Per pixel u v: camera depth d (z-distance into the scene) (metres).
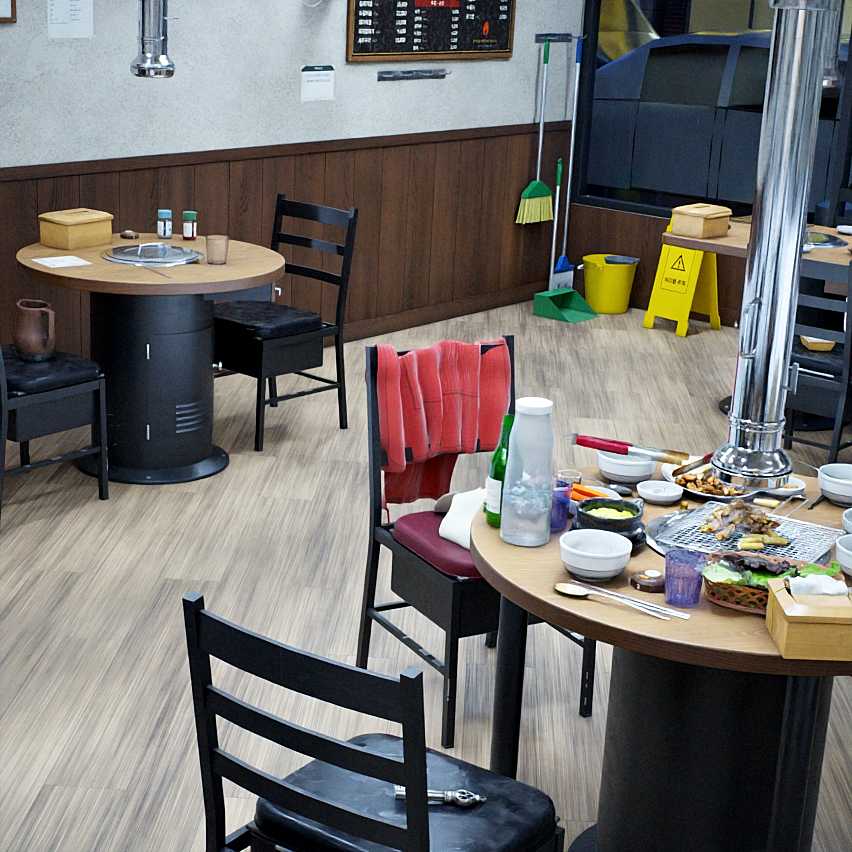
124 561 4.711
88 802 3.391
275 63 6.707
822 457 6.080
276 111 6.773
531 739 3.765
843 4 6.169
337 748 2.229
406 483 4.065
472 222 8.044
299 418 6.229
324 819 2.293
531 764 3.649
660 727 2.935
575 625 2.647
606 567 2.746
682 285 7.952
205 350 5.437
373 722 3.808
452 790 2.601
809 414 6.460
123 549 4.803
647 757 2.968
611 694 3.078
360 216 7.354
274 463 5.673
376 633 4.305
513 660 2.992
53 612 4.331
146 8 5.154
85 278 5.023
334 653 4.170
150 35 5.177
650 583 2.743
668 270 8.017
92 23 5.915
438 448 3.992
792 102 2.739
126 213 6.246
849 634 2.500
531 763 3.653
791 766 2.651
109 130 6.088
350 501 5.323
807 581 2.547
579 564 2.752
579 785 3.567
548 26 8.191
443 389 3.969
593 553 2.858
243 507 5.214
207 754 2.419
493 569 2.819
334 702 2.192
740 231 6.583
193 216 5.735
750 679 2.853
